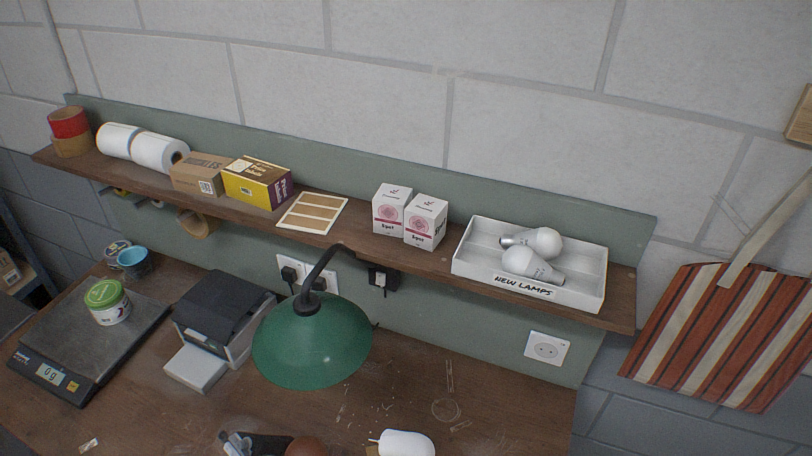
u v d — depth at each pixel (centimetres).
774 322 69.7
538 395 103.2
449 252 80.7
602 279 72.7
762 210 66.6
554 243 75.0
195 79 93.2
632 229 74.7
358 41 75.1
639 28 58.8
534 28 64.0
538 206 78.8
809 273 69.2
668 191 71.0
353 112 84.0
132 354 108.4
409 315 110.1
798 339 69.7
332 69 80.2
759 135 60.7
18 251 196.6
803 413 86.4
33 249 186.3
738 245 71.5
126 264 127.8
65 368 100.1
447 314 104.7
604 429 113.2
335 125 87.2
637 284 83.5
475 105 74.4
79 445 89.5
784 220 60.0
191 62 90.8
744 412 92.4
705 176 67.3
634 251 77.0
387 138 84.7
